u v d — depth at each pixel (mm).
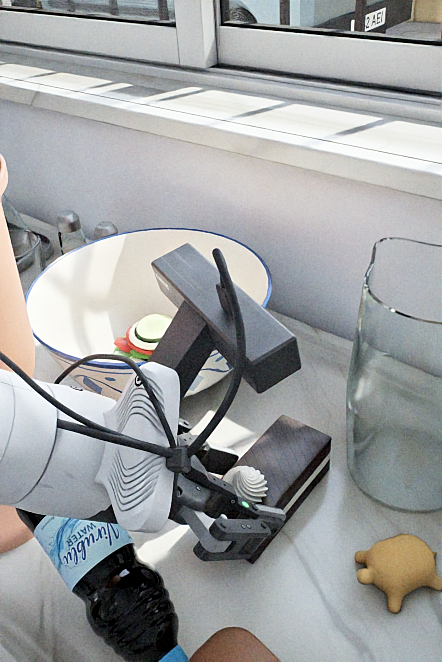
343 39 685
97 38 883
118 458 330
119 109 740
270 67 762
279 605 454
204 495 403
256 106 709
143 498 309
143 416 326
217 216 762
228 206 741
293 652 426
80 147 867
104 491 343
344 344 697
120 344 668
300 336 714
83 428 312
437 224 579
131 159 811
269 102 719
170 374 342
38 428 312
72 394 346
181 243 715
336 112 675
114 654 433
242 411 620
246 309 345
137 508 307
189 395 587
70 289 680
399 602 442
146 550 498
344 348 691
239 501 427
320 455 520
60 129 876
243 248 670
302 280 726
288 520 513
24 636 447
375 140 600
